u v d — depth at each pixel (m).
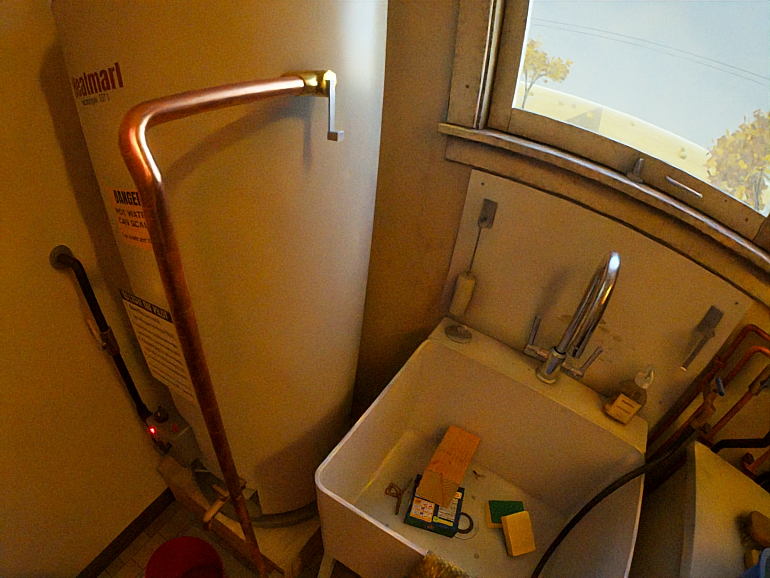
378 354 1.188
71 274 0.779
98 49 0.303
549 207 0.583
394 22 0.497
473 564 0.836
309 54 0.326
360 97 0.406
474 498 0.943
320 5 0.283
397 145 0.700
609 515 0.664
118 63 0.313
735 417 0.520
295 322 0.640
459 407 0.930
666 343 0.567
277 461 0.961
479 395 0.867
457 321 0.909
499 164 0.589
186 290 0.330
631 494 0.614
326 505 0.673
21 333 0.748
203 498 1.284
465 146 0.605
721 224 0.393
